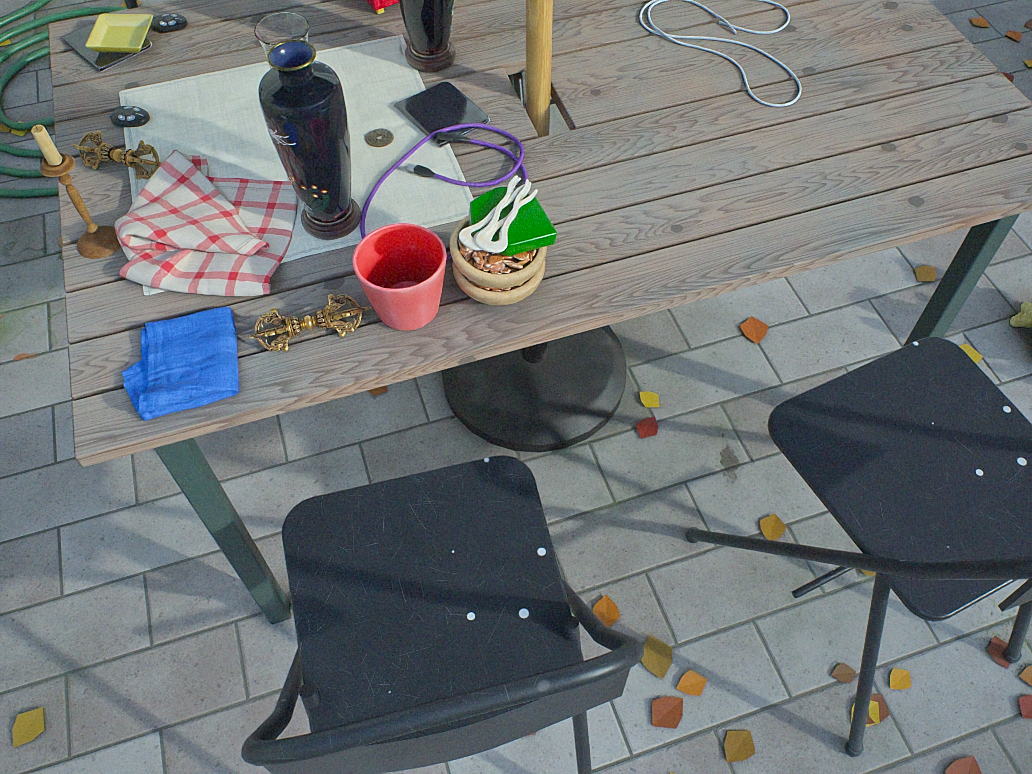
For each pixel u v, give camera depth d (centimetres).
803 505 179.4
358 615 120.0
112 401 105.9
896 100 136.5
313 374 108.0
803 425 136.6
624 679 92.4
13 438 188.6
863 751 153.1
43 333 204.3
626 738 154.4
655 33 145.9
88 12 271.9
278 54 102.0
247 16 149.6
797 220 122.3
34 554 173.8
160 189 123.2
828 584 170.0
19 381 196.8
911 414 137.7
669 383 196.2
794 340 202.7
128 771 151.6
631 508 179.1
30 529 176.8
